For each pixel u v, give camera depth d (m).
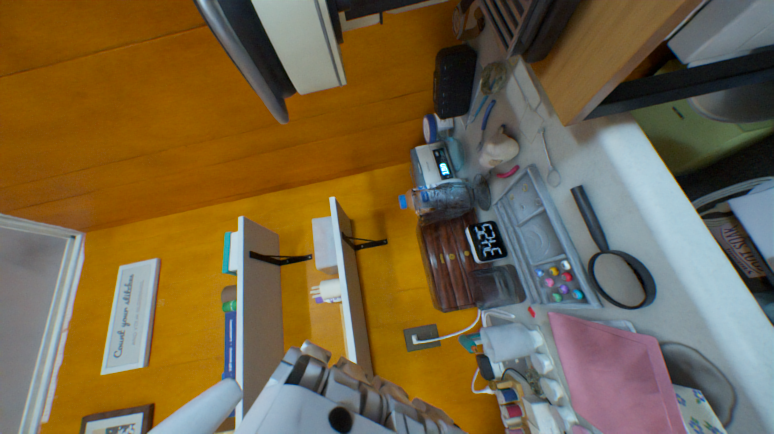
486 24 0.408
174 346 0.836
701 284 0.194
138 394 0.800
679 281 0.204
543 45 0.205
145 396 0.795
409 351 0.748
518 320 0.510
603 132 0.246
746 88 0.483
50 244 0.937
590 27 0.179
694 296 0.197
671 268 0.208
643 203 0.221
